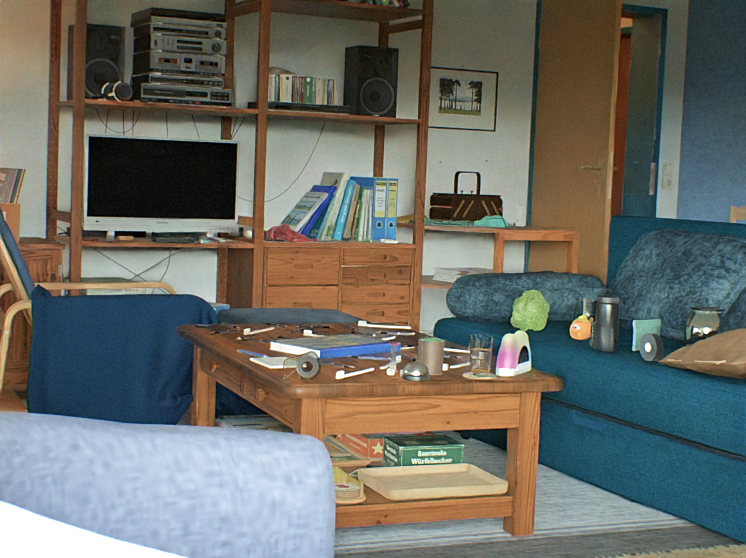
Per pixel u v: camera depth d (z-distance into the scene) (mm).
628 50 8914
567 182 7007
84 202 5846
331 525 1763
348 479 3632
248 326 4417
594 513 3875
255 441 1743
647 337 3991
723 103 7800
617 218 5289
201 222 6103
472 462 4499
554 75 7169
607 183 6603
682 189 7906
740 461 3554
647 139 7850
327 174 6659
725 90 7792
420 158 6428
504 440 4614
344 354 3787
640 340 4022
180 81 5935
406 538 3530
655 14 7717
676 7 7792
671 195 7898
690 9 7827
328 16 6640
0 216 4385
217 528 1679
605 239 6627
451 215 6769
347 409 3375
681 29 7823
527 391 3508
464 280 4870
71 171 5696
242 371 3648
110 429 1662
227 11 6408
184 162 6036
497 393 3532
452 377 3481
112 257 6394
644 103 7875
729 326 4269
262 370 3496
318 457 1766
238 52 6591
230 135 6470
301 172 6708
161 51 5893
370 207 6559
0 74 6081
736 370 3522
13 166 6144
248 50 6614
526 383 3500
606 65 6619
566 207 7015
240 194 6662
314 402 3339
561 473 4385
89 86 5876
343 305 6311
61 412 4394
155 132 6436
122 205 5923
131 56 6349
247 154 6660
